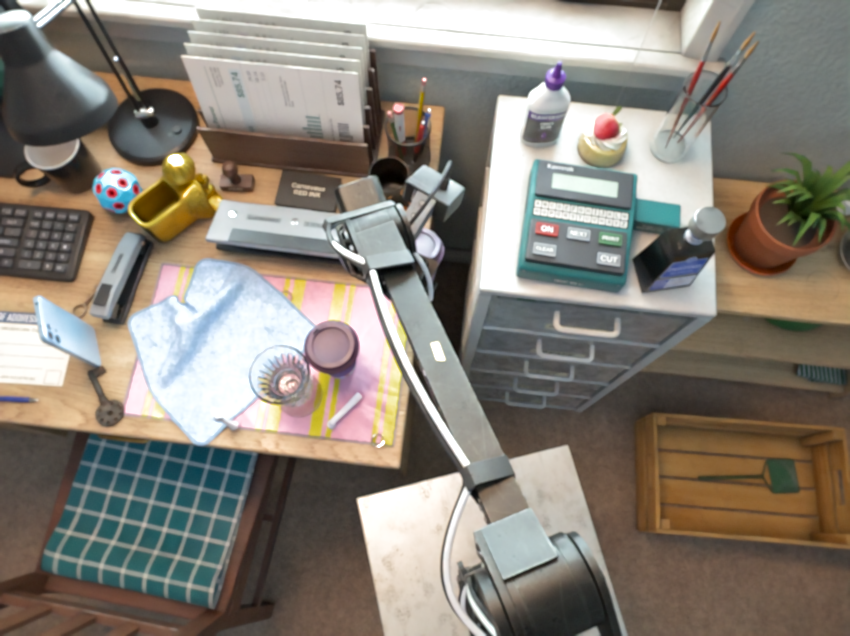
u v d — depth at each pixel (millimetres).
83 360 975
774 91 1071
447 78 1136
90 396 1008
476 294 1029
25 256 1062
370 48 1068
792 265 1223
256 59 966
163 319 1046
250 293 1062
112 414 992
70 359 1027
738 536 1500
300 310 1055
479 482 471
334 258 1073
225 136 1063
